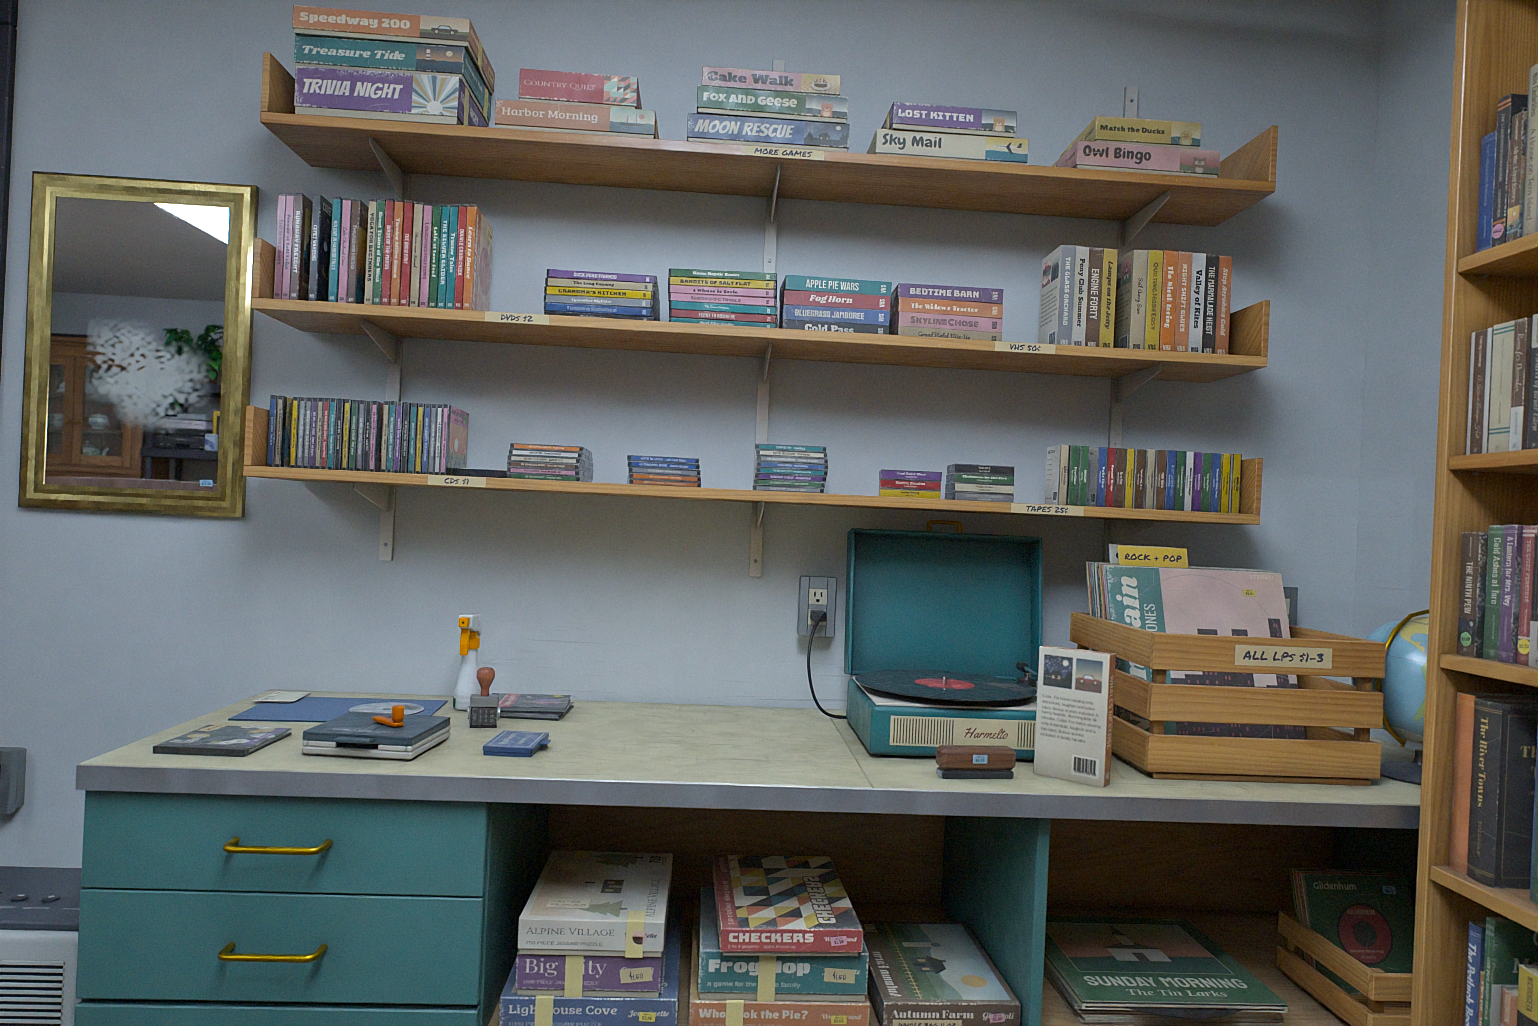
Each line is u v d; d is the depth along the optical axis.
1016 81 1.936
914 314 1.751
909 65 1.923
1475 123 1.345
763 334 1.685
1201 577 1.707
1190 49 1.957
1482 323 1.346
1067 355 1.718
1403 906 1.632
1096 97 1.945
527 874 1.657
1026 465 1.938
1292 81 1.969
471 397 1.874
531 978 1.360
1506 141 1.297
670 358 1.896
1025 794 1.354
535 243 1.881
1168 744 1.461
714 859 1.639
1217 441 1.961
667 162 1.733
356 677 1.862
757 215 1.906
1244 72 1.963
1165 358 1.727
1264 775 1.479
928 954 1.566
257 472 1.635
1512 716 1.263
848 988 1.395
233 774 1.291
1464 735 1.321
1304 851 1.953
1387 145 1.942
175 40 1.840
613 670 1.891
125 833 1.296
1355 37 1.977
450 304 1.697
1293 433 1.971
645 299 1.708
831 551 1.916
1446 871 1.319
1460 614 1.337
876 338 1.696
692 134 1.680
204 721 1.553
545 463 1.696
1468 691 1.346
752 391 1.906
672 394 1.897
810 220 1.912
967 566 1.868
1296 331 1.971
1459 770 1.326
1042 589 1.941
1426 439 1.798
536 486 1.662
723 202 1.902
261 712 1.623
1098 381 1.947
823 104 1.688
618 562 1.891
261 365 1.851
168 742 1.370
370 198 1.862
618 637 1.891
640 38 1.892
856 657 1.830
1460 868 1.318
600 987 1.365
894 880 1.904
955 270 1.929
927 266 1.926
